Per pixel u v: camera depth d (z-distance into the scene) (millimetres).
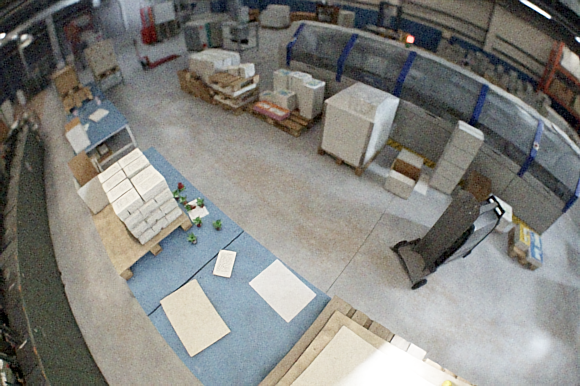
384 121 2927
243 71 3798
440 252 1917
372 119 2558
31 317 941
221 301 1591
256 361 1317
